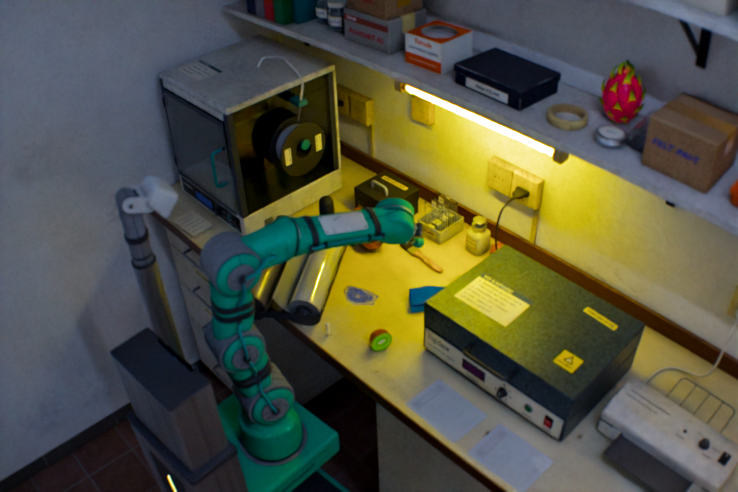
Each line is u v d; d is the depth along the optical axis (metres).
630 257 1.703
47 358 2.277
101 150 2.098
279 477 1.632
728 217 1.183
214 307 1.389
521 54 1.676
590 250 1.797
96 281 2.299
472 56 1.618
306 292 1.755
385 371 1.662
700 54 1.290
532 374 1.438
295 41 2.356
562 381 1.412
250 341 1.432
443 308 1.598
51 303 2.200
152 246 2.409
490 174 1.911
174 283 2.556
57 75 1.877
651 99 1.456
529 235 1.946
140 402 1.372
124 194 1.290
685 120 1.243
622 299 1.765
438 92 1.598
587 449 1.455
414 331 1.763
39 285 2.138
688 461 1.312
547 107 1.516
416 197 2.114
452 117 1.964
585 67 1.552
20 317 2.131
